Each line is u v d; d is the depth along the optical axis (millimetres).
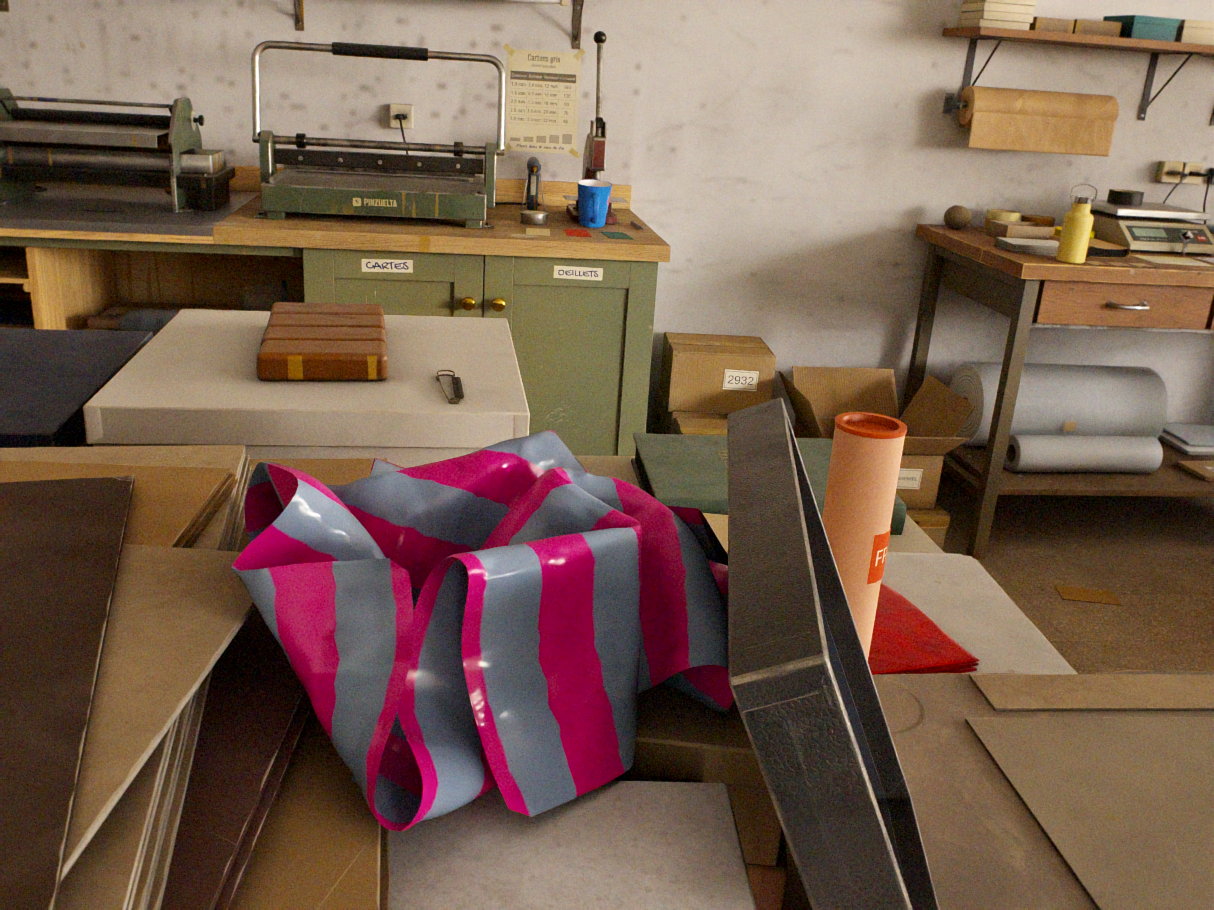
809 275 3446
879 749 628
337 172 2931
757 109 3245
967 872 604
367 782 359
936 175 3386
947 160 3374
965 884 594
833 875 342
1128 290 2877
